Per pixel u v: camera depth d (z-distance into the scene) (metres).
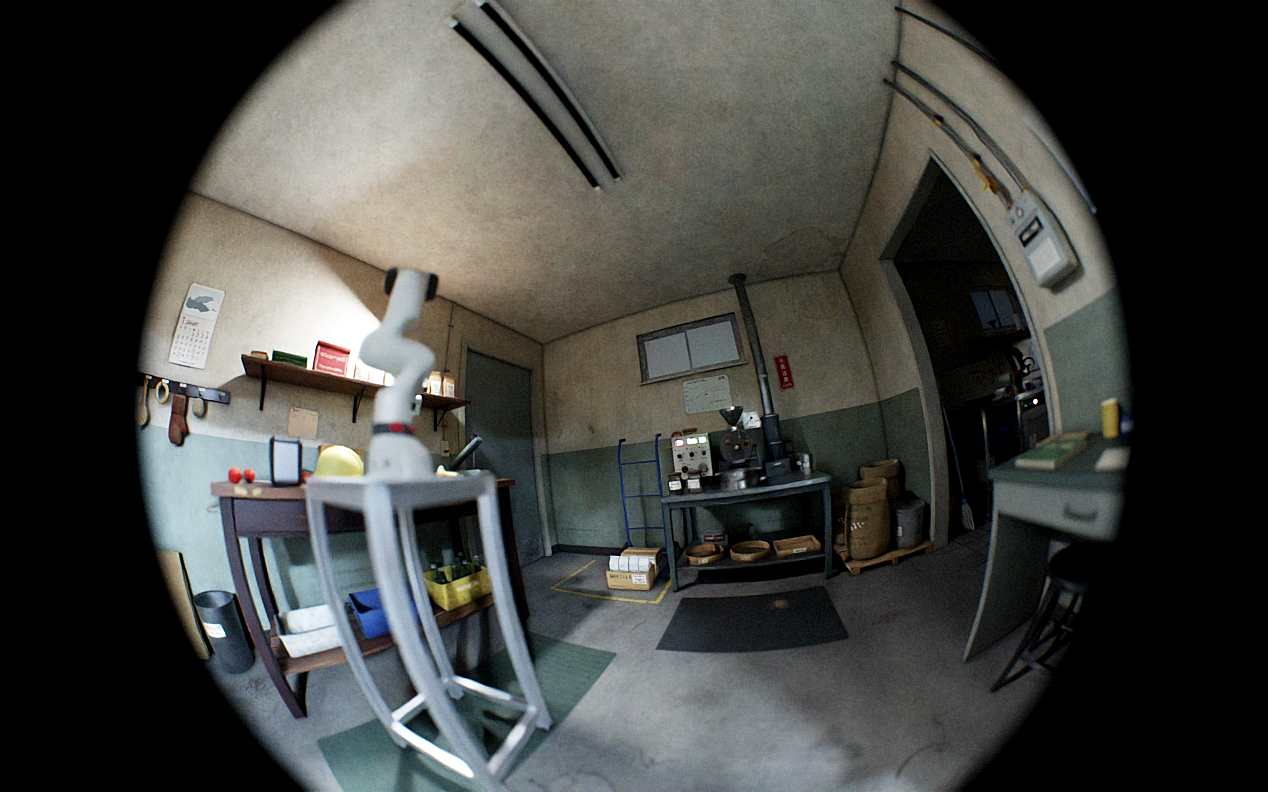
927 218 1.101
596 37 0.426
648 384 2.677
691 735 0.494
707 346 2.559
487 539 0.648
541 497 2.775
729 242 1.818
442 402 1.677
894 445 1.639
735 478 1.662
